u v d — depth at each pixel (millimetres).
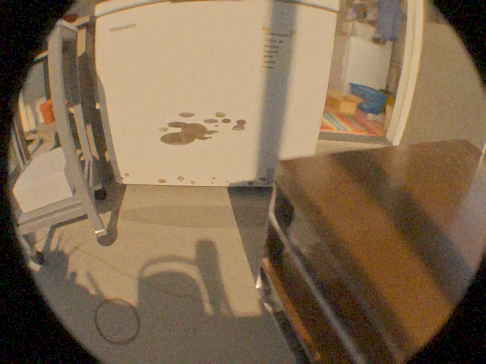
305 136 859
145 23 561
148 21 559
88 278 522
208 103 756
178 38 614
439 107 1041
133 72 654
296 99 774
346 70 2533
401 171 378
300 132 848
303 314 399
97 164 905
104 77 640
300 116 812
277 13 595
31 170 464
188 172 905
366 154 423
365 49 2348
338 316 256
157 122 773
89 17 507
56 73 324
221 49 655
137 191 937
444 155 491
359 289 205
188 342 436
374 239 234
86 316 403
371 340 320
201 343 441
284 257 535
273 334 483
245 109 781
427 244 219
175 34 604
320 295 290
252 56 678
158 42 610
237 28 618
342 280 473
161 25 577
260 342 460
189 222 822
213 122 797
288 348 423
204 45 640
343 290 448
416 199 303
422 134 1251
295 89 753
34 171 463
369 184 332
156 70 665
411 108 1328
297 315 397
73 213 519
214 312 531
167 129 793
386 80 2592
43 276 440
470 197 313
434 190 329
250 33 632
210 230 800
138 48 608
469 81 712
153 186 980
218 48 652
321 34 641
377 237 237
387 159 415
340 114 2112
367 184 332
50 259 516
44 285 413
